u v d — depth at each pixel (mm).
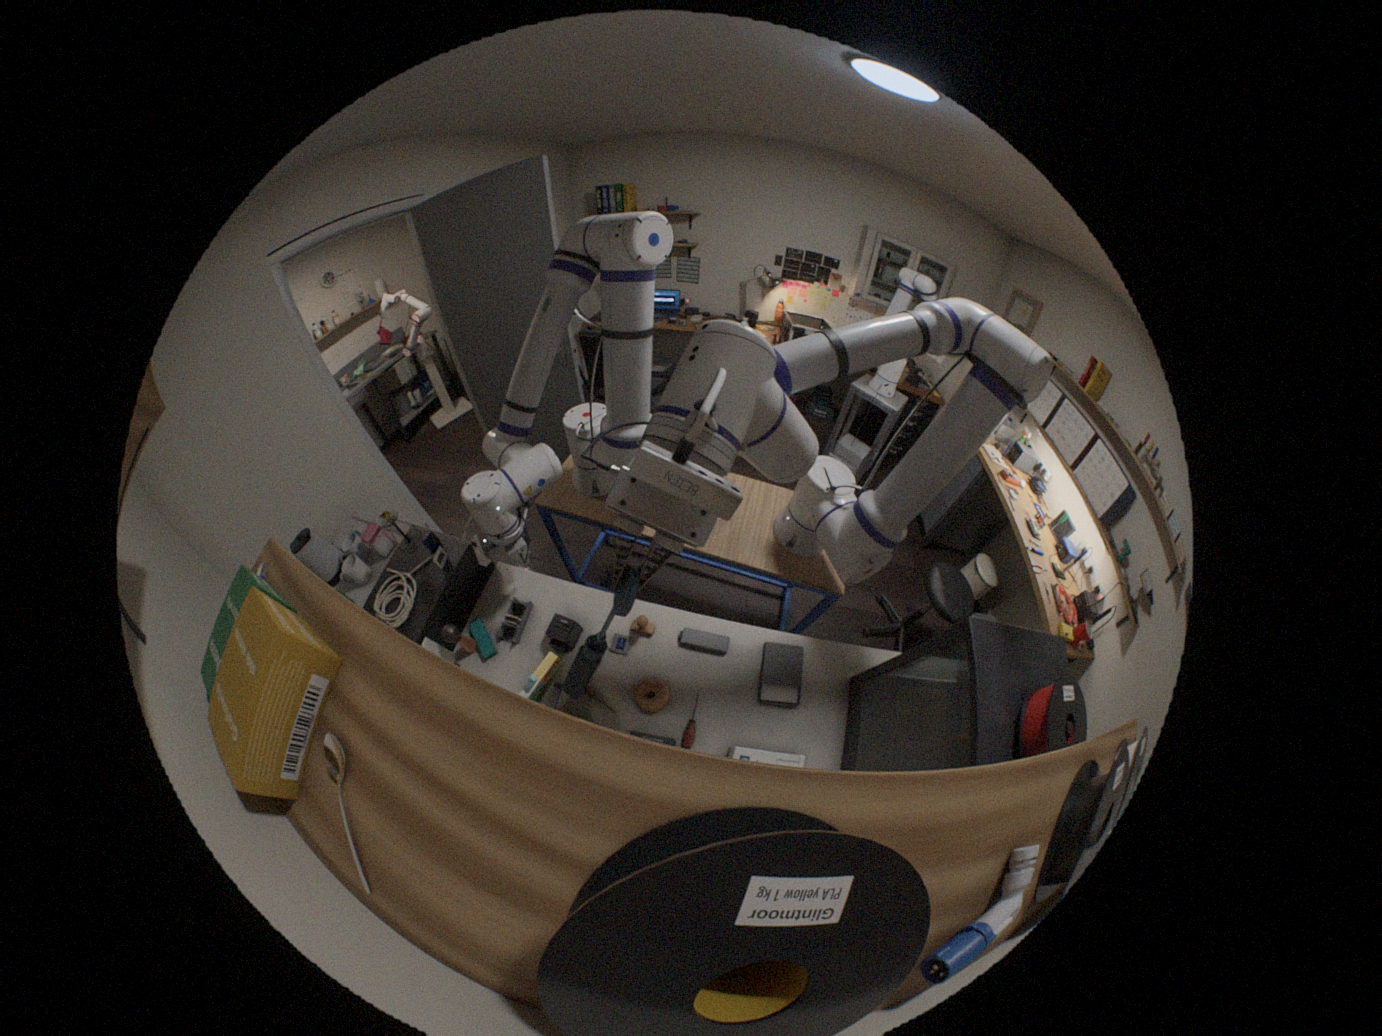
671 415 289
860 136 523
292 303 455
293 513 782
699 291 2285
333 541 981
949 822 113
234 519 503
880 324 375
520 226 854
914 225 1114
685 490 247
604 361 675
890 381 1553
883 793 140
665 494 314
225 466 425
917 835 115
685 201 1601
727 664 808
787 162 1103
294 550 690
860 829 129
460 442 2644
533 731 176
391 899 86
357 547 864
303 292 1127
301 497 809
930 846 107
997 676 311
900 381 1826
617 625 876
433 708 179
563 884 120
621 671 805
